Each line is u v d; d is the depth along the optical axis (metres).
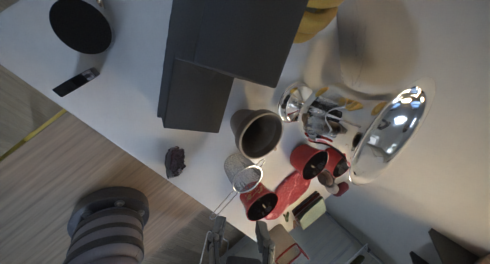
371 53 0.433
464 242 0.600
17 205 0.417
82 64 0.257
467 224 0.541
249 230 0.707
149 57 0.290
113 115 0.305
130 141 0.338
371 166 0.349
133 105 0.312
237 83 0.384
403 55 0.382
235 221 0.631
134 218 0.476
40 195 0.430
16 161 0.379
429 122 0.431
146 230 0.636
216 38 0.127
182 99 0.231
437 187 0.539
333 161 0.626
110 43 0.226
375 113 0.249
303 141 0.596
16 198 0.410
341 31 0.457
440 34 0.316
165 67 0.277
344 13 0.422
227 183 0.519
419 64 0.370
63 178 0.435
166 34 0.286
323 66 0.478
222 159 0.466
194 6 0.141
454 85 0.347
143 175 0.531
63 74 0.252
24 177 0.398
